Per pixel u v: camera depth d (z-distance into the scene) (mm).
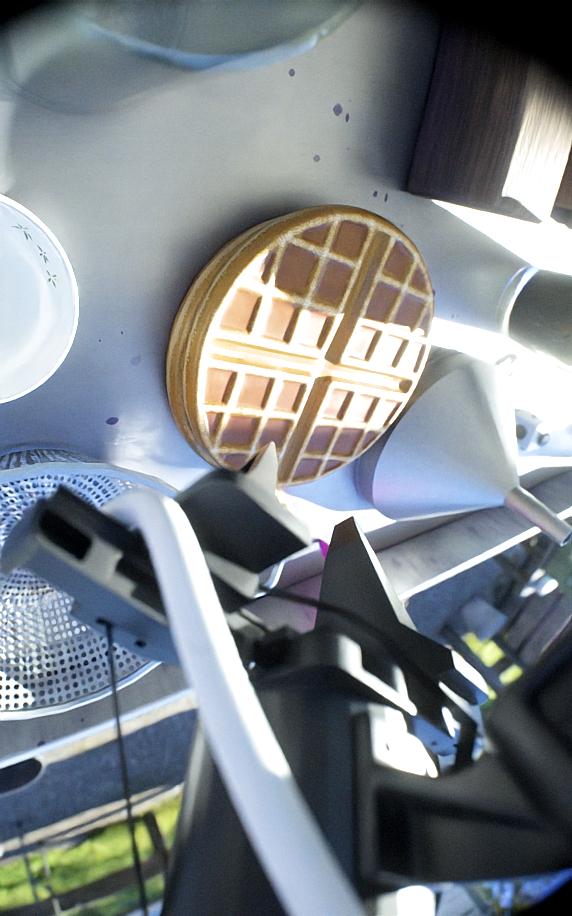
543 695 60
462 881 65
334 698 93
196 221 223
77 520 91
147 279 229
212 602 76
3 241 178
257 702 95
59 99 167
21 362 202
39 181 182
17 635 328
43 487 269
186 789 94
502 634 4061
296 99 207
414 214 277
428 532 535
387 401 311
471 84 205
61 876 3143
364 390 293
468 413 349
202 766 92
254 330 230
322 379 276
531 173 212
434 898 85
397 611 157
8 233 175
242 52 185
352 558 182
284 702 93
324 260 225
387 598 160
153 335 248
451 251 309
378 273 244
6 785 1414
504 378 381
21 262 187
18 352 203
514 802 59
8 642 328
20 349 203
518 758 57
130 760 2437
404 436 357
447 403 349
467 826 71
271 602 444
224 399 248
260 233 211
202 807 84
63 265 177
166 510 87
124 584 96
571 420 561
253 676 98
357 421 308
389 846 71
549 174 218
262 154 217
